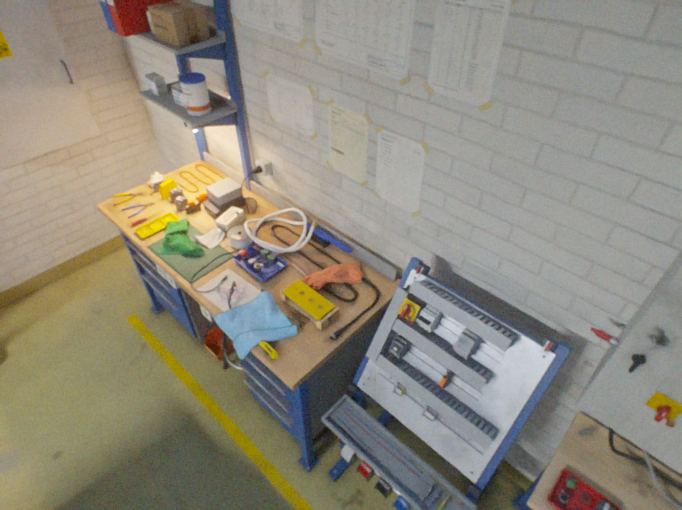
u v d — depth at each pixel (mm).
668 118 1000
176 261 2047
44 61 2352
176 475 2200
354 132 1730
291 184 2246
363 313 1818
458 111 1363
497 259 1553
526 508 1885
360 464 1951
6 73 2258
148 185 2511
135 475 2199
